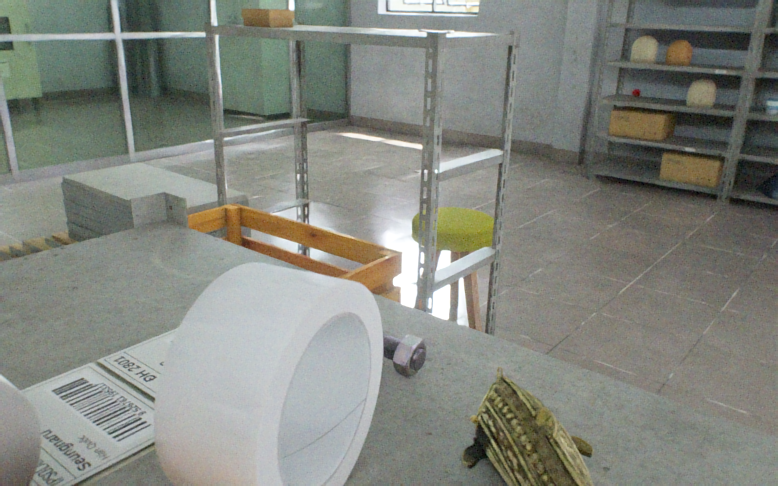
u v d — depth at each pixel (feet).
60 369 1.320
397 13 21.728
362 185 15.972
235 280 0.882
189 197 9.405
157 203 2.214
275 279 0.883
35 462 0.927
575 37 17.682
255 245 7.695
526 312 9.390
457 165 6.402
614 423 1.185
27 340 1.430
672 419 1.200
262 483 0.782
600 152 18.487
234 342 0.800
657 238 12.635
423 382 1.302
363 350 1.017
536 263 11.235
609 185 16.477
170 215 2.237
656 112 15.956
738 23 15.533
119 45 16.617
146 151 17.931
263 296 0.845
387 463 1.067
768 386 7.639
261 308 0.826
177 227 2.179
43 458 1.049
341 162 18.314
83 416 1.158
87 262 1.868
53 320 1.523
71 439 1.096
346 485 1.016
